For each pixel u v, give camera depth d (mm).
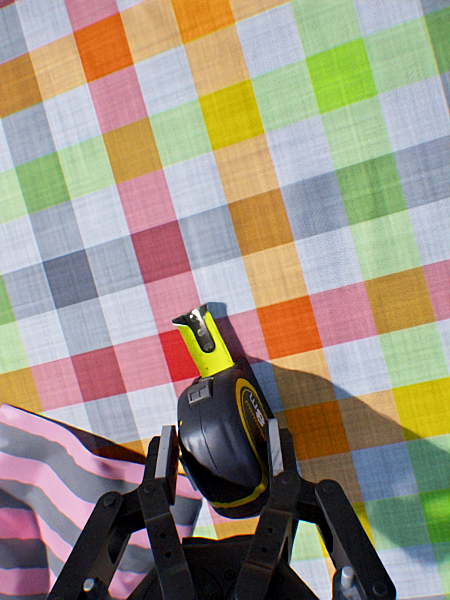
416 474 306
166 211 322
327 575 326
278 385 319
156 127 317
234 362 321
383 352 302
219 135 309
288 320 313
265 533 203
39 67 330
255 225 311
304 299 309
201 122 311
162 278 328
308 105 296
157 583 194
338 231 300
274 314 314
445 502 304
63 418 356
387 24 281
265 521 207
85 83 324
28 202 343
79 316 344
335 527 208
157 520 212
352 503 317
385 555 316
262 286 314
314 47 291
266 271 312
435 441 302
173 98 313
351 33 286
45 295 348
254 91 301
